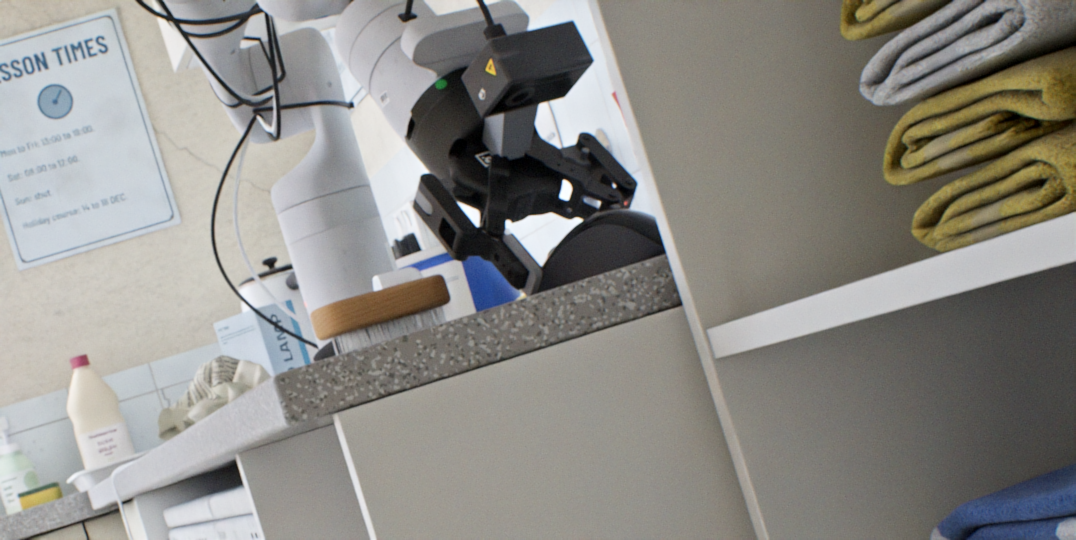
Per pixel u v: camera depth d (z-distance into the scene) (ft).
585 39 9.007
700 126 4.689
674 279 4.809
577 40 5.060
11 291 14.168
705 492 4.789
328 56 7.477
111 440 13.846
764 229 4.691
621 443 4.775
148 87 14.343
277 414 4.769
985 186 4.154
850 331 4.700
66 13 14.311
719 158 4.689
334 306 4.966
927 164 4.248
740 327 4.468
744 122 4.700
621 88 4.688
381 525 4.705
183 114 14.359
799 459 4.671
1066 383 4.747
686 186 4.678
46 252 14.191
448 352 4.743
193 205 14.332
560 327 4.774
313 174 7.402
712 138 4.690
